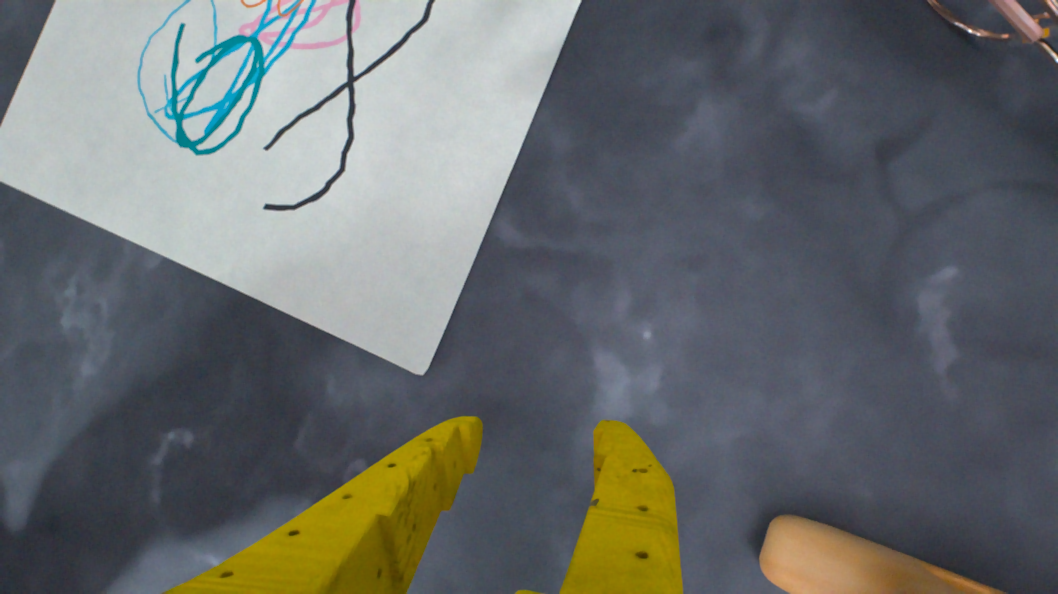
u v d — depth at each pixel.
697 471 0.151
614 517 0.079
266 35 0.200
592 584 0.067
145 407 0.194
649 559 0.071
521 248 0.170
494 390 0.166
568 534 0.156
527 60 0.175
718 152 0.160
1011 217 0.141
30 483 0.201
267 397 0.183
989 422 0.137
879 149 0.150
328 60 0.193
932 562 0.136
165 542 0.186
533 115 0.172
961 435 0.138
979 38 0.147
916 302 0.144
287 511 0.177
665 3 0.168
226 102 0.201
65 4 0.225
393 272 0.178
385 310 0.177
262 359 0.186
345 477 0.174
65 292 0.208
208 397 0.189
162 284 0.199
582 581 0.067
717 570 0.147
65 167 0.215
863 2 0.155
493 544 0.161
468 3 0.183
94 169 0.211
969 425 0.138
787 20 0.159
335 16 0.195
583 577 0.068
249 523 0.180
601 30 0.172
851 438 0.143
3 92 0.228
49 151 0.218
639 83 0.167
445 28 0.184
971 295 0.141
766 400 0.149
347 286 0.181
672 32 0.167
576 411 0.160
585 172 0.168
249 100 0.199
